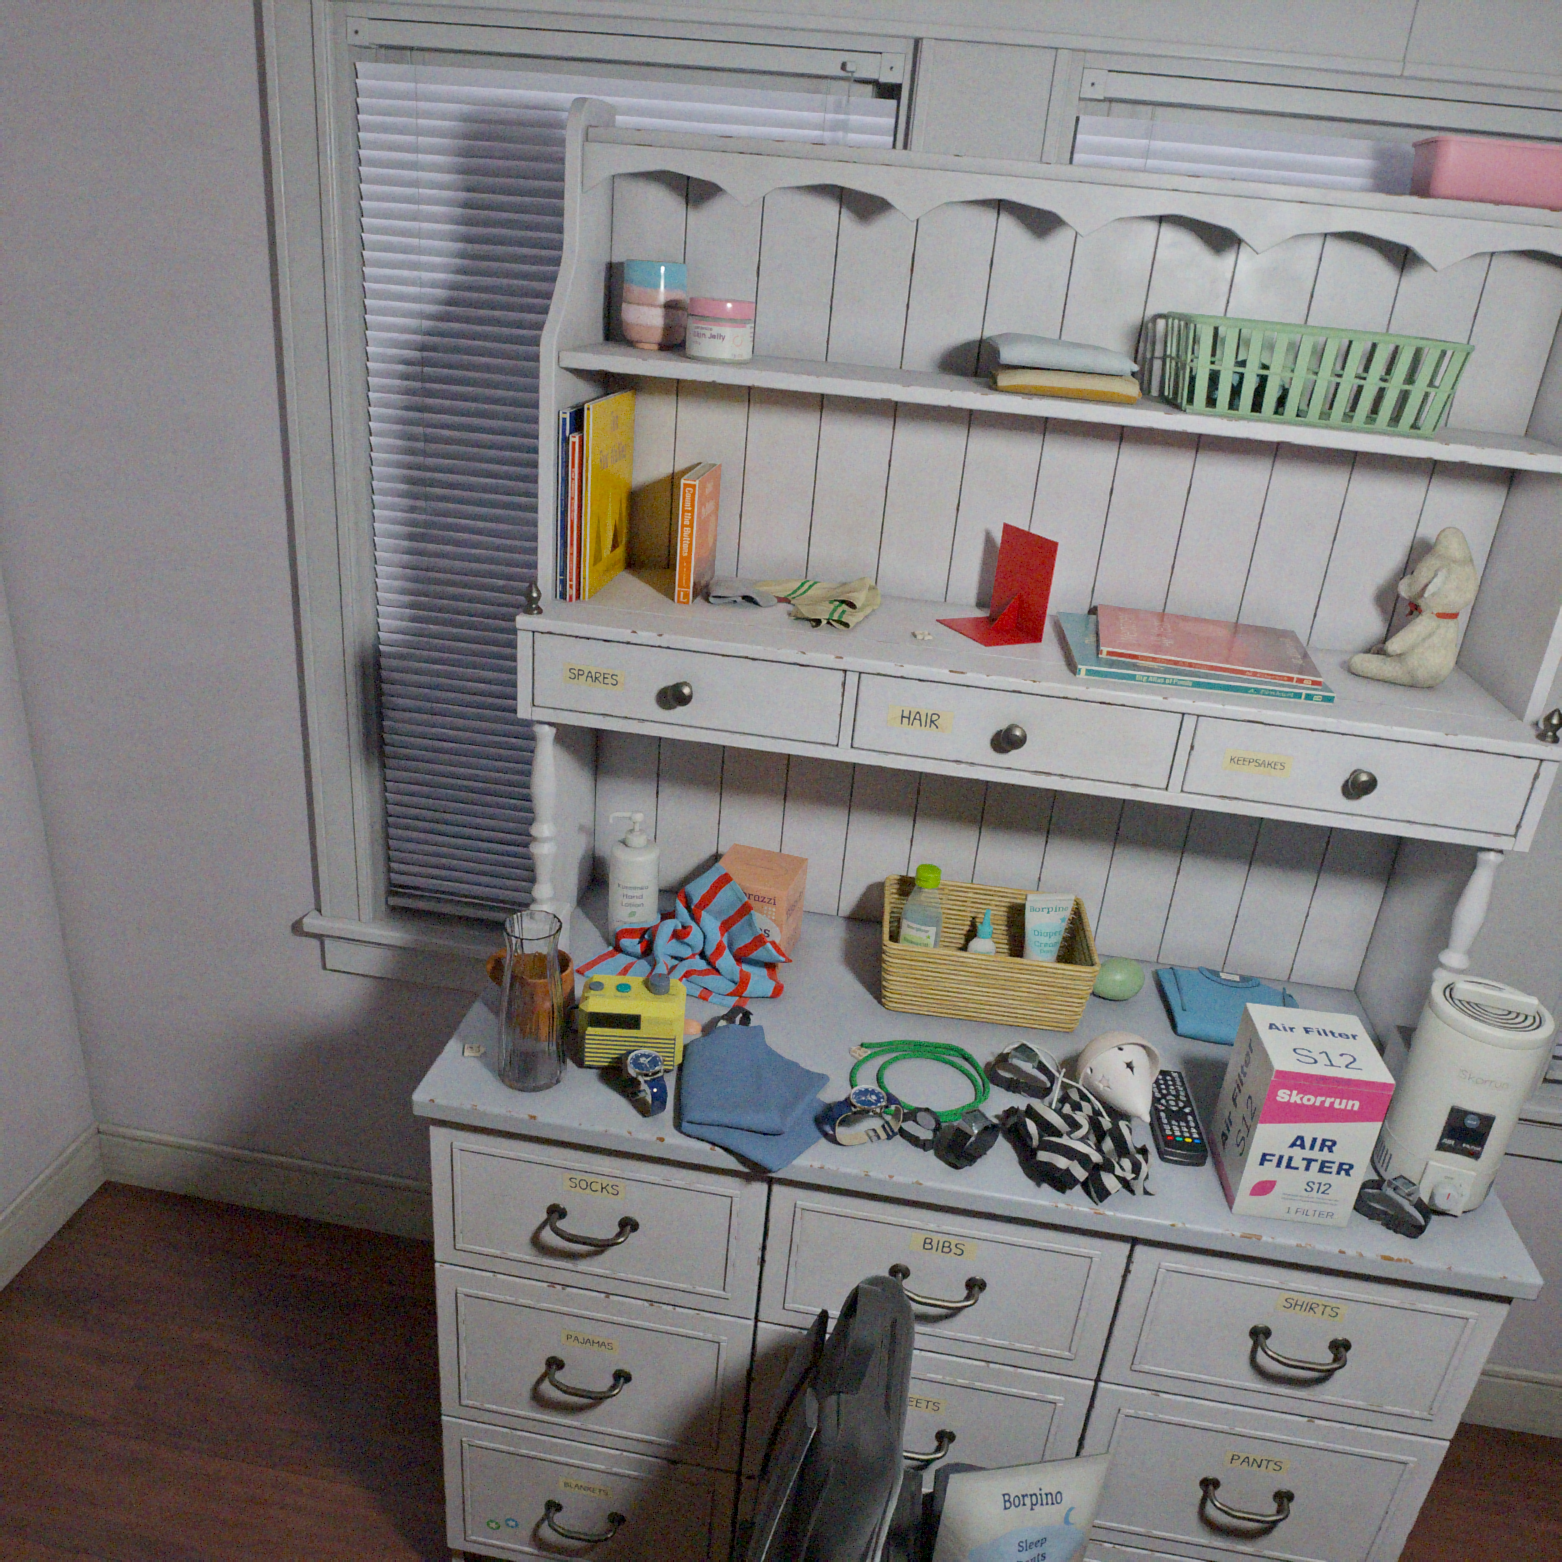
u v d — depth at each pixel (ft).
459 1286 5.086
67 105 5.634
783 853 5.851
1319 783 4.588
